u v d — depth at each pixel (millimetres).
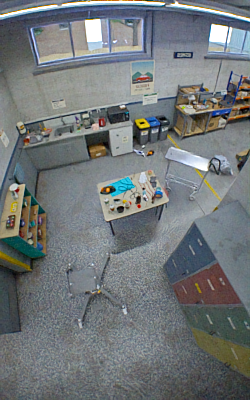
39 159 3507
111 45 3151
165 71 3783
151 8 2622
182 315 1654
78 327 1545
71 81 3238
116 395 932
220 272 821
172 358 1248
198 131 4752
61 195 3276
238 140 4637
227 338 757
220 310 838
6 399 708
